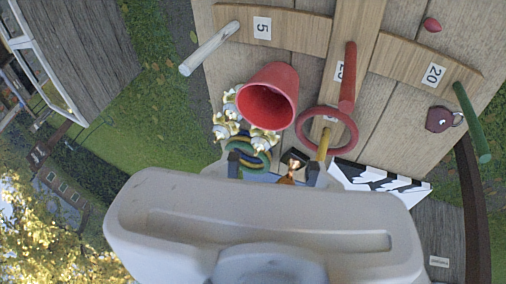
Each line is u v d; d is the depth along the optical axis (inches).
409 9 8.59
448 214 55.02
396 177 18.46
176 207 4.63
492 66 7.59
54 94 48.83
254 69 16.72
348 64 9.47
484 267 13.60
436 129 12.79
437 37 8.78
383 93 13.50
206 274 3.32
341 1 9.54
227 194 5.15
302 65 14.76
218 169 6.65
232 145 22.61
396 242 3.94
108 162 229.45
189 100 73.75
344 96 8.02
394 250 3.76
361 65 11.96
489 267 13.35
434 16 8.04
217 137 19.78
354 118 16.34
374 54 11.01
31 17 26.78
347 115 14.88
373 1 8.73
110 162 225.08
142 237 3.41
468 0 6.20
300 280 3.68
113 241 3.28
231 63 17.10
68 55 40.68
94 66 50.17
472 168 22.22
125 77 63.35
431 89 10.59
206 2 13.38
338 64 12.61
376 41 10.39
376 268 3.42
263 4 12.23
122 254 3.39
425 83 10.53
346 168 20.20
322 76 13.91
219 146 89.73
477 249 15.48
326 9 10.97
